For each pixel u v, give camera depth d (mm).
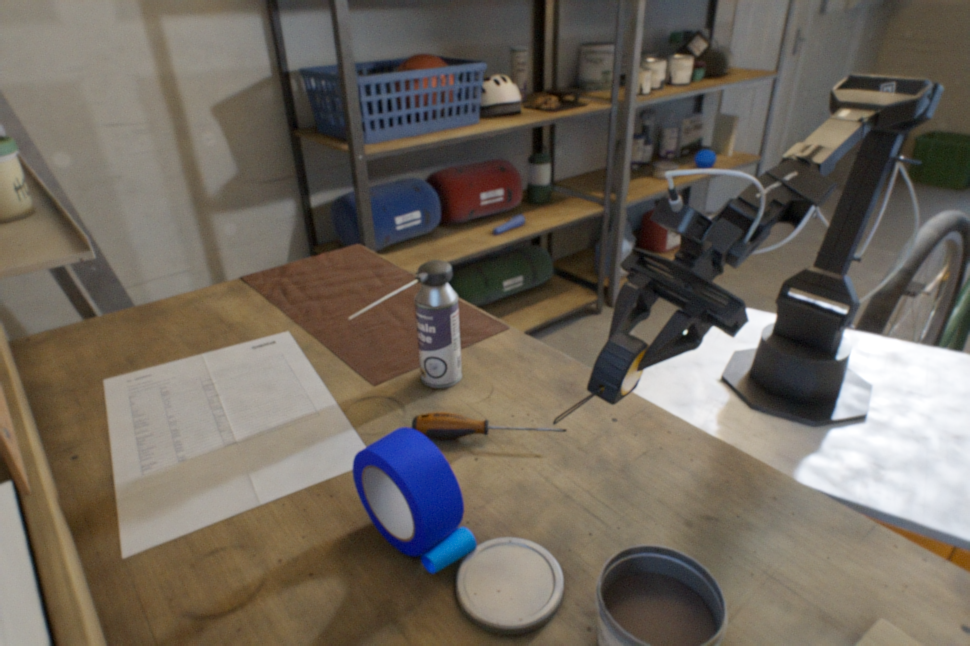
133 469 739
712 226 675
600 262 2843
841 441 870
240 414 829
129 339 1016
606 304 3079
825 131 766
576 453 747
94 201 1898
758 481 701
